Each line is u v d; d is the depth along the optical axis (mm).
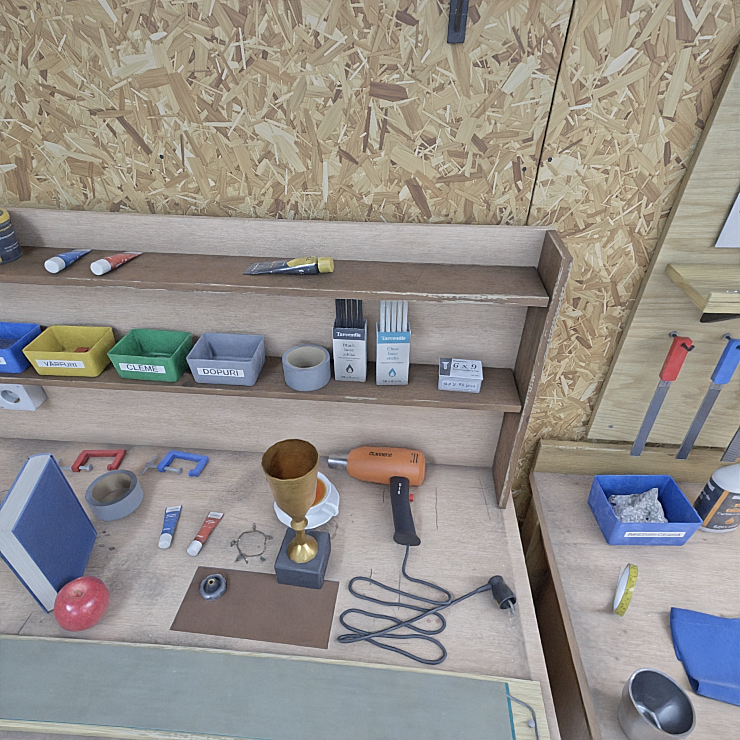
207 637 834
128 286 789
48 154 830
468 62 696
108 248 883
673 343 878
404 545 972
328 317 928
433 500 1061
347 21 681
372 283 776
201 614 864
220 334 954
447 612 865
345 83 725
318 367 881
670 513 1014
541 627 1298
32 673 777
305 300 910
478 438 1085
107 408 1133
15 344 924
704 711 754
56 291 950
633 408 1014
